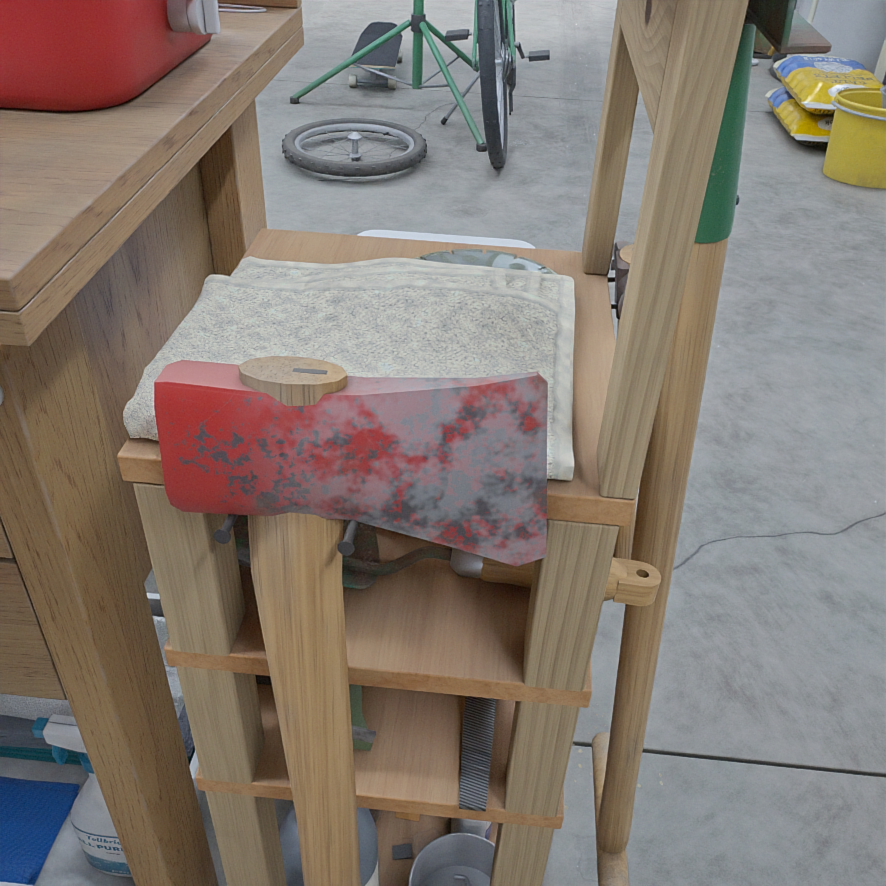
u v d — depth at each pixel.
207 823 1.130
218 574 0.510
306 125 3.116
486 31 2.574
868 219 2.810
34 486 0.545
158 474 0.462
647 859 1.113
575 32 4.730
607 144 0.585
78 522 0.595
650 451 0.591
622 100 0.567
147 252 0.764
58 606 0.614
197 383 0.395
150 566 0.834
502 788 0.641
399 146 3.063
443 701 0.699
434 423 0.403
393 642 0.561
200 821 0.937
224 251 0.925
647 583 0.581
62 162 0.512
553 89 3.849
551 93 3.799
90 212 0.469
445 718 0.686
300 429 0.399
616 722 0.773
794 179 3.073
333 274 0.587
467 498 0.427
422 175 2.971
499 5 3.036
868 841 1.144
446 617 0.579
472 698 0.692
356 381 0.408
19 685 0.679
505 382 0.397
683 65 0.318
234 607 0.550
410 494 0.423
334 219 2.655
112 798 0.766
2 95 0.574
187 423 0.399
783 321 2.251
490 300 0.544
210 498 0.419
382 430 0.403
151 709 0.763
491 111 2.677
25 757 1.182
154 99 0.613
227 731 0.600
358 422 0.399
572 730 0.563
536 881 0.684
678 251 0.360
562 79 3.982
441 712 0.691
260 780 0.639
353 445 0.406
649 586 0.578
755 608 1.461
